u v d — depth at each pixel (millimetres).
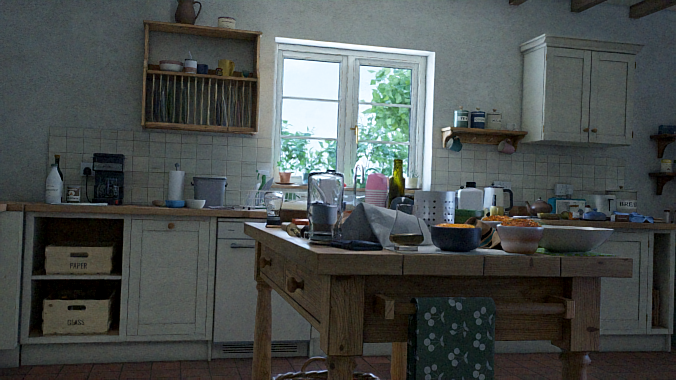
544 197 5114
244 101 4570
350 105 4919
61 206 3706
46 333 3763
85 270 3811
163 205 4430
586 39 4804
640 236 4652
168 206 3904
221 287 3945
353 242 1344
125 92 4383
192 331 3915
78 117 4313
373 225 1456
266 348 2424
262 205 4349
